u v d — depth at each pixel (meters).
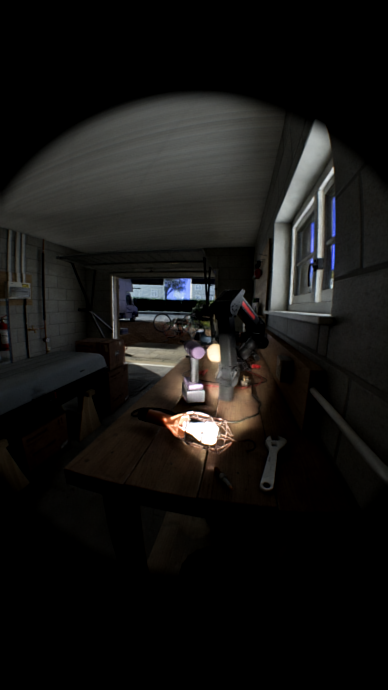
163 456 0.514
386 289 0.336
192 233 3.288
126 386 2.824
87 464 0.465
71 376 1.737
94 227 2.988
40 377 1.441
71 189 1.890
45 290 3.594
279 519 0.364
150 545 1.011
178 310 26.333
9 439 1.400
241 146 1.348
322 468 0.466
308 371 0.599
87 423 2.006
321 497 0.382
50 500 1.215
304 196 1.194
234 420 0.696
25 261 3.134
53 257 3.700
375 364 0.362
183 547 0.829
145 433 0.609
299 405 0.659
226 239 3.539
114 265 3.616
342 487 0.401
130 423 0.659
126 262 3.380
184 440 0.539
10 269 2.862
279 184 1.367
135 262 3.353
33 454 1.451
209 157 1.491
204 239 3.576
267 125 1.118
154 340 7.977
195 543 0.851
